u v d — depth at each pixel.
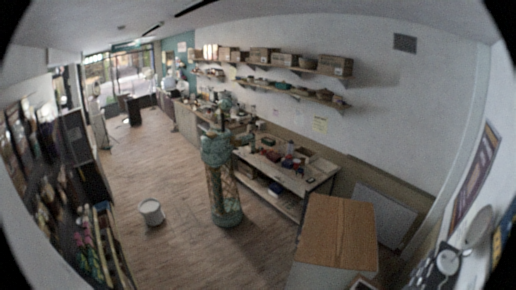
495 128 0.551
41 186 0.875
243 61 2.936
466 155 1.065
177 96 5.169
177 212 2.659
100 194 2.407
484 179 0.561
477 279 0.231
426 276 0.514
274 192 2.682
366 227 1.473
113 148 4.227
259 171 2.990
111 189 2.940
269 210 2.766
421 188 1.580
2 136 0.401
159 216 2.410
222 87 3.873
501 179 0.366
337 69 1.774
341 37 1.834
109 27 1.660
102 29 1.633
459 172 1.143
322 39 2.014
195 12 1.915
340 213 1.645
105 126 4.295
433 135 1.389
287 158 2.386
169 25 2.759
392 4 0.925
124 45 3.099
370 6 1.155
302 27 2.147
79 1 0.584
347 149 2.215
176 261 1.959
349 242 1.359
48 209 0.878
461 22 0.607
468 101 1.016
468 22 0.536
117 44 2.995
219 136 1.983
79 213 1.329
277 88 2.536
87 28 1.294
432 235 1.273
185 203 2.832
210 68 4.031
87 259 1.012
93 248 1.067
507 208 0.240
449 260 0.456
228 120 3.177
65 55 2.144
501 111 0.481
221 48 3.159
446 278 0.403
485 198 0.484
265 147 2.689
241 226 2.503
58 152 1.249
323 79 2.190
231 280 1.812
